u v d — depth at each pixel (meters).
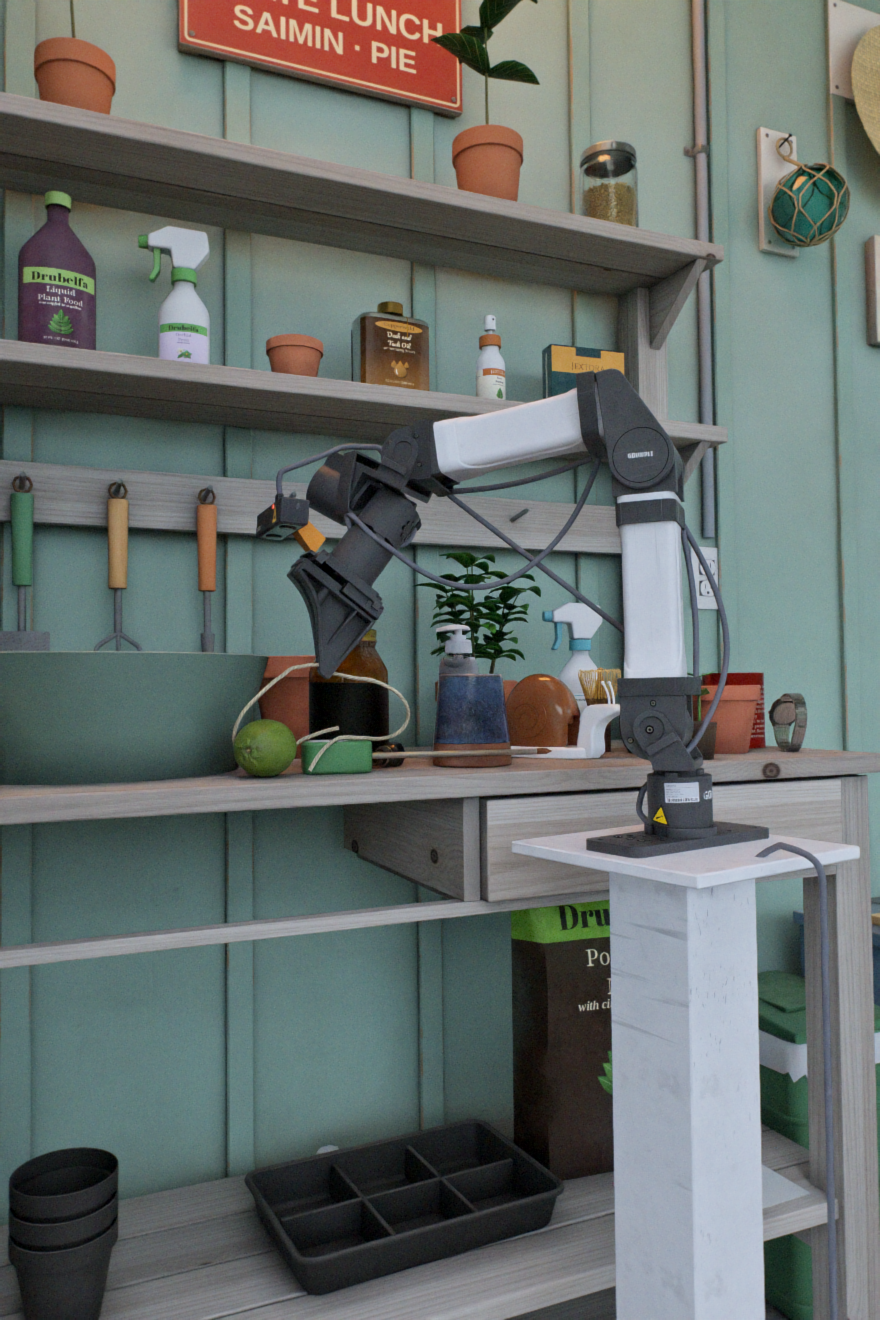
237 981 1.448
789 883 1.888
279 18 1.512
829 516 1.964
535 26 1.731
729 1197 0.922
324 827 1.523
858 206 2.028
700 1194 0.899
